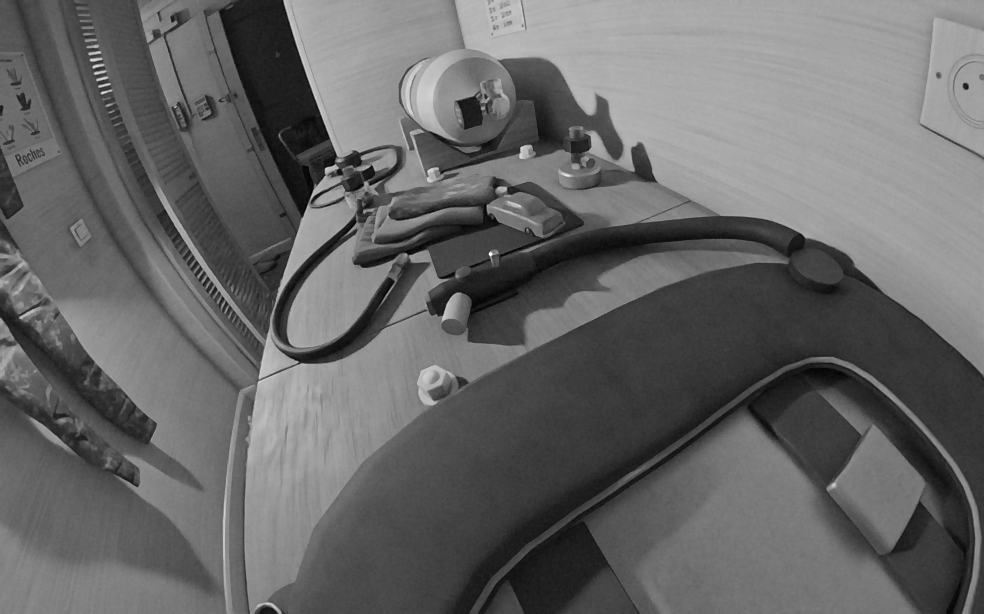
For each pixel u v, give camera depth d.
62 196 0.435
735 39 0.244
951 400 0.094
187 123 1.688
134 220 0.746
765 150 0.276
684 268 0.308
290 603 0.106
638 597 0.116
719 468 0.158
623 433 0.167
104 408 0.464
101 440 0.401
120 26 0.480
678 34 0.303
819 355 0.171
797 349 0.177
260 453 0.219
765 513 0.129
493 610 0.123
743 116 0.283
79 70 0.383
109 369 0.556
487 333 0.291
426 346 0.291
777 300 0.207
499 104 0.475
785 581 0.095
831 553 0.093
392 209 0.439
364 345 0.304
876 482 0.099
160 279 0.871
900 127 0.134
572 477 0.154
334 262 0.444
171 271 0.926
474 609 0.112
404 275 0.384
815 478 0.130
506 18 0.636
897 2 0.083
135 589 0.263
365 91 0.919
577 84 0.534
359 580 0.119
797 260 0.221
